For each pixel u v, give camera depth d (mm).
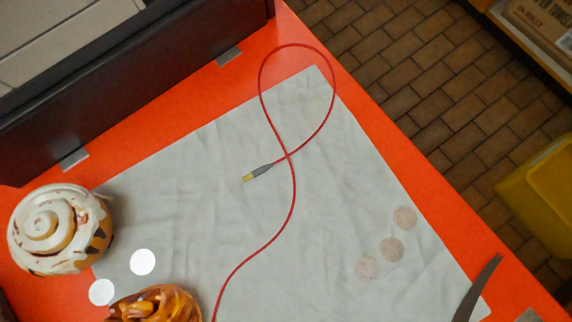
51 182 439
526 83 1456
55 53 325
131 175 438
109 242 400
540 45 1350
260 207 424
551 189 1338
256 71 472
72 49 333
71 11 302
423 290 396
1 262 415
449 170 1370
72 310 400
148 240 416
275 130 443
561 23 1232
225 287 401
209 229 419
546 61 1347
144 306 354
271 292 399
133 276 407
